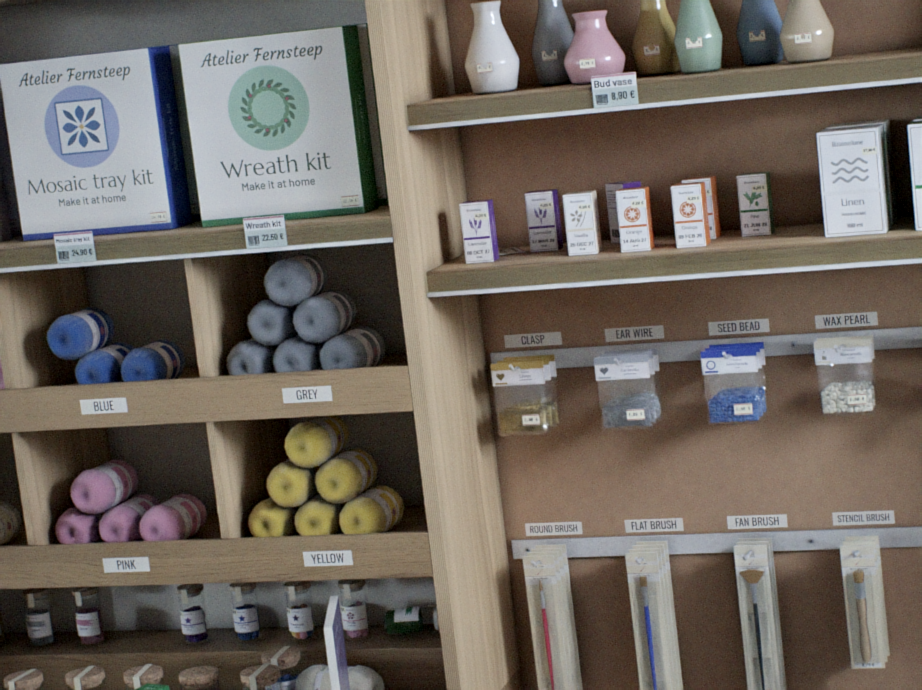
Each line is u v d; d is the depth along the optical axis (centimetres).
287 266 308.4
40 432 327.2
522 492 329.5
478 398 322.8
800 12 289.3
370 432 335.0
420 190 302.8
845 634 319.0
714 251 290.5
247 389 307.5
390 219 296.7
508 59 302.4
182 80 319.9
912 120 302.7
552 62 307.3
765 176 300.4
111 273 342.8
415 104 298.9
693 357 317.5
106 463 331.1
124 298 342.9
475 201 306.9
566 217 302.0
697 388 318.7
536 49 308.1
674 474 322.1
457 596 307.4
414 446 333.3
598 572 328.4
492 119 295.3
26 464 322.5
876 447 312.6
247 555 312.3
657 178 314.6
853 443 313.4
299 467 314.7
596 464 325.3
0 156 330.6
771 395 315.6
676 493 322.5
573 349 322.5
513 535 331.2
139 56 310.5
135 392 312.7
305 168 305.8
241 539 312.2
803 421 315.0
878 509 314.1
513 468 329.2
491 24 302.7
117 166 314.8
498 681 323.6
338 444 317.3
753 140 309.6
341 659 306.4
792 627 321.1
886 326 309.0
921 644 316.0
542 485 328.4
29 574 323.3
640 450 322.9
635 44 304.1
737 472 319.2
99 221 317.4
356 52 306.1
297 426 313.6
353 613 331.6
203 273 311.2
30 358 325.6
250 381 307.1
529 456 328.1
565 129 317.3
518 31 316.6
